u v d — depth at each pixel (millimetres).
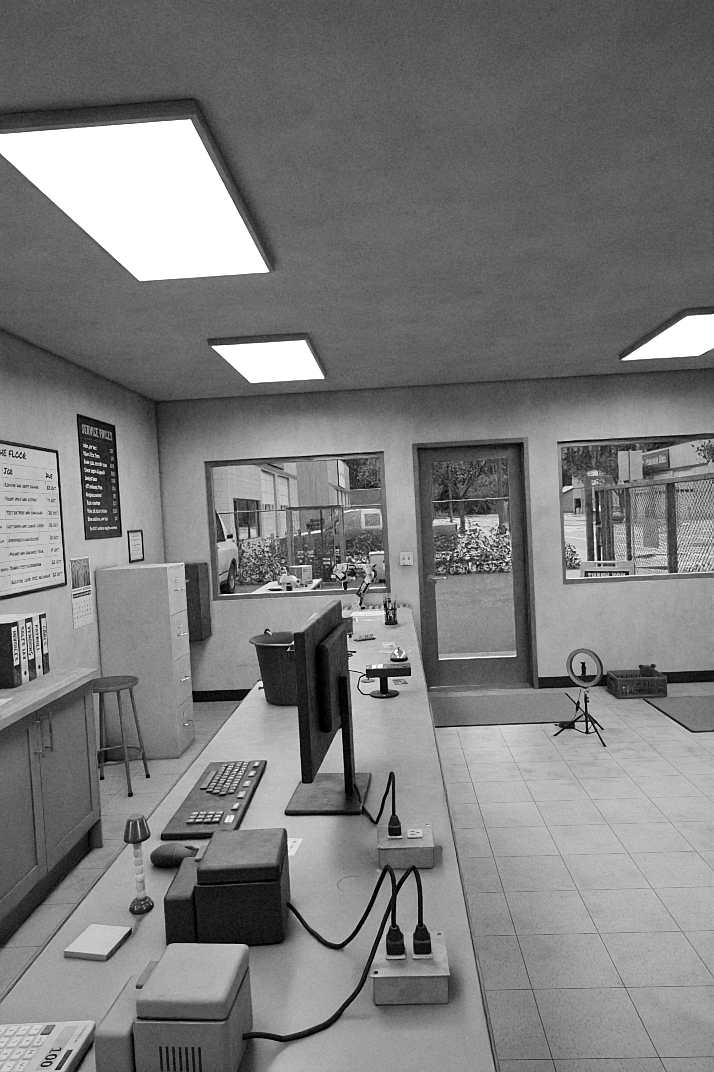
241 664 6382
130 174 2140
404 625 4334
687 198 2617
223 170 2149
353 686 2858
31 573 4028
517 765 4434
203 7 1520
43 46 1616
